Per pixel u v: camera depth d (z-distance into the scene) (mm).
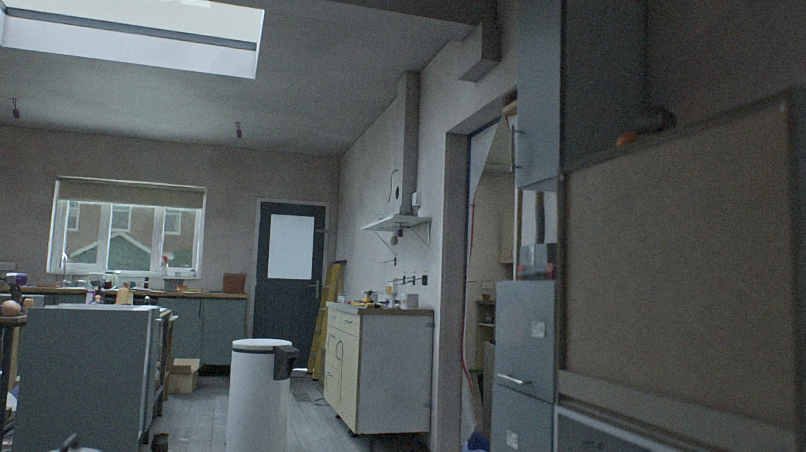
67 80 4998
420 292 4170
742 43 1630
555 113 1930
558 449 1723
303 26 3782
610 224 1571
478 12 3191
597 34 1969
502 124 4985
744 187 1162
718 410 1187
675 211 1341
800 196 1035
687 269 1294
